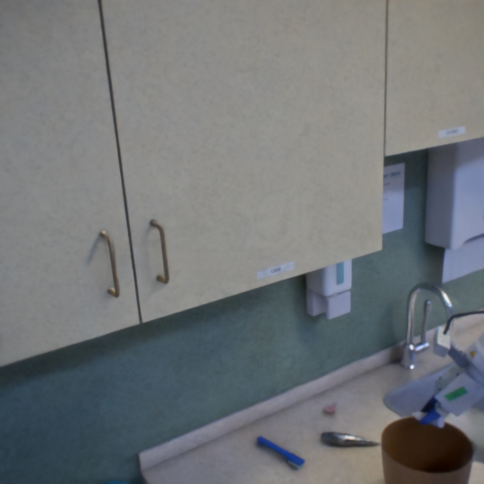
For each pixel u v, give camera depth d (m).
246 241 1.050
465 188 1.696
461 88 1.251
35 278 0.863
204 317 1.452
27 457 1.291
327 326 1.690
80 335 0.923
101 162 0.873
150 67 0.877
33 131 0.811
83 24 0.811
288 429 1.576
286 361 1.637
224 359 1.518
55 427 1.309
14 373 1.228
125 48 0.850
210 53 0.923
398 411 1.621
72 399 1.315
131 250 0.941
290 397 1.665
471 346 1.170
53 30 0.792
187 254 0.991
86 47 0.821
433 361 1.858
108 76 0.856
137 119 0.886
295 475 1.409
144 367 1.395
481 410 1.868
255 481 1.398
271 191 1.052
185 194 0.961
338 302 1.558
